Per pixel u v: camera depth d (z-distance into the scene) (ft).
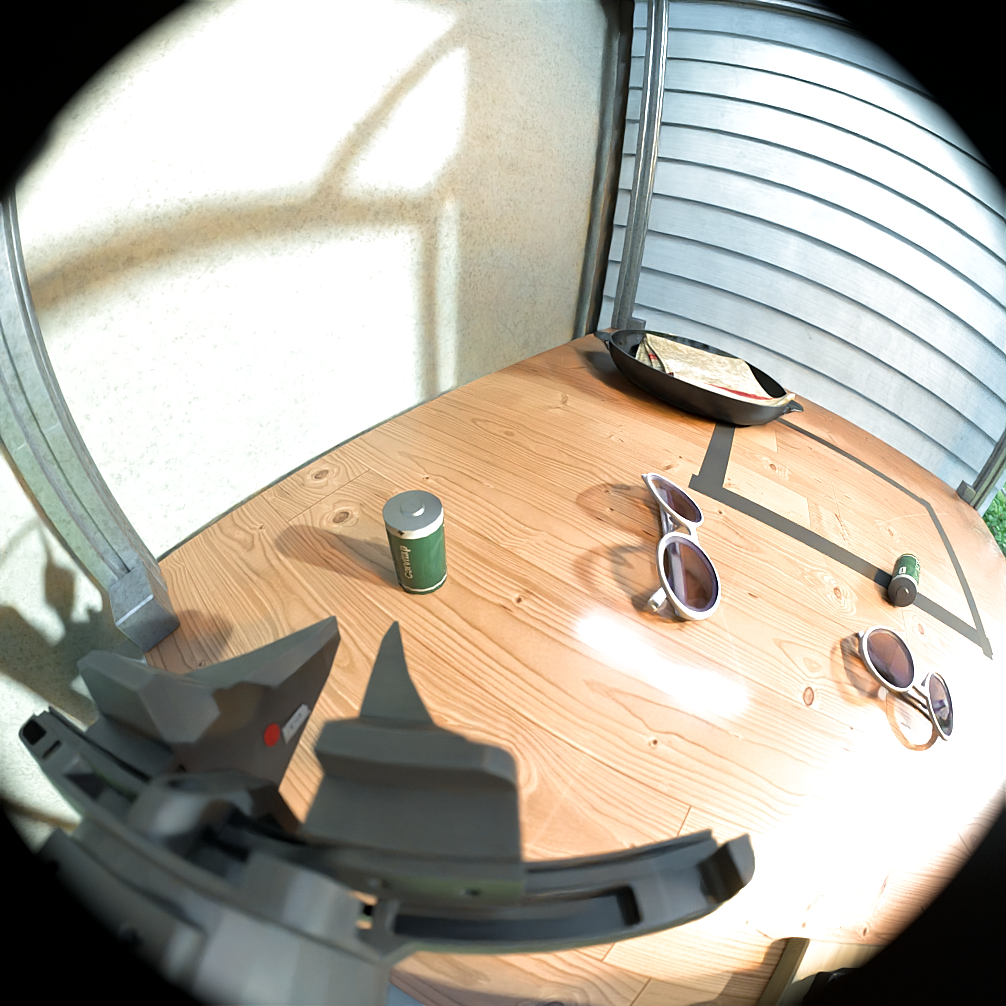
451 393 1.466
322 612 0.670
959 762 0.262
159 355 0.731
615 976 0.195
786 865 0.283
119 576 0.510
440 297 1.648
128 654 0.492
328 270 1.102
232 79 0.382
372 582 0.741
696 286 2.447
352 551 0.801
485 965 0.221
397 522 0.612
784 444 1.415
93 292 0.459
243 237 0.774
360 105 0.754
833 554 0.867
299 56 0.462
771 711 0.526
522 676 0.608
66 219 0.277
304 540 0.811
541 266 2.220
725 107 1.361
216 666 0.226
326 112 0.690
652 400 1.582
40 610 0.512
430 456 1.108
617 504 0.990
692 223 2.146
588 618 0.709
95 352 0.541
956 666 0.474
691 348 1.899
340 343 1.317
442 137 1.099
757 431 1.478
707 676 0.602
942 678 0.425
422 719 0.208
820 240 1.604
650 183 1.861
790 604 0.729
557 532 0.894
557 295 2.575
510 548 0.845
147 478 0.835
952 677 0.454
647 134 1.622
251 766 0.204
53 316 0.379
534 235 1.989
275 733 0.243
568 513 0.949
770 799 0.390
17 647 0.410
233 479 1.149
